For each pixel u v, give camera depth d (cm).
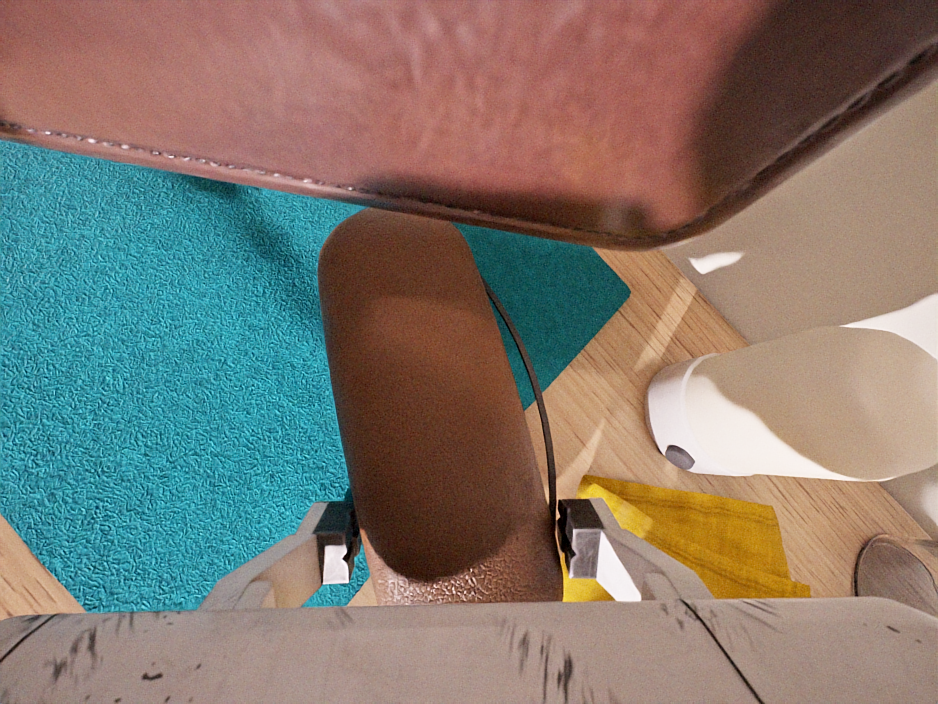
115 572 11.3
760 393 13.0
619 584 10.6
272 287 14.6
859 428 10.9
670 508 17.2
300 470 13.4
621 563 10.5
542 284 18.3
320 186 6.9
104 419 12.3
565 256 19.2
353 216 13.0
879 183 14.8
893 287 16.5
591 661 6.5
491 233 18.3
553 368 17.2
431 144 5.6
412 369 11.4
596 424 17.5
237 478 12.8
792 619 7.3
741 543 16.7
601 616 7.4
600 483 16.1
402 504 10.5
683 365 17.5
